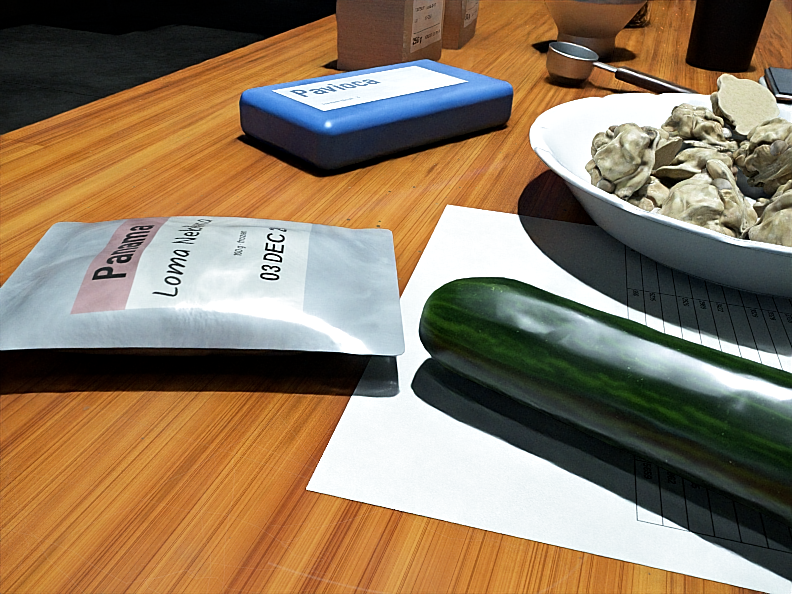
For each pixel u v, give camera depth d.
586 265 0.329
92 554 0.181
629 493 0.208
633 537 0.194
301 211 0.365
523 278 0.315
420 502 0.201
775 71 0.606
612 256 0.338
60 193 0.369
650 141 0.354
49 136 0.441
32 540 0.184
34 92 3.633
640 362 0.204
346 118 0.404
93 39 4.709
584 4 0.670
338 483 0.206
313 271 0.260
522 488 0.208
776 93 0.549
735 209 0.313
